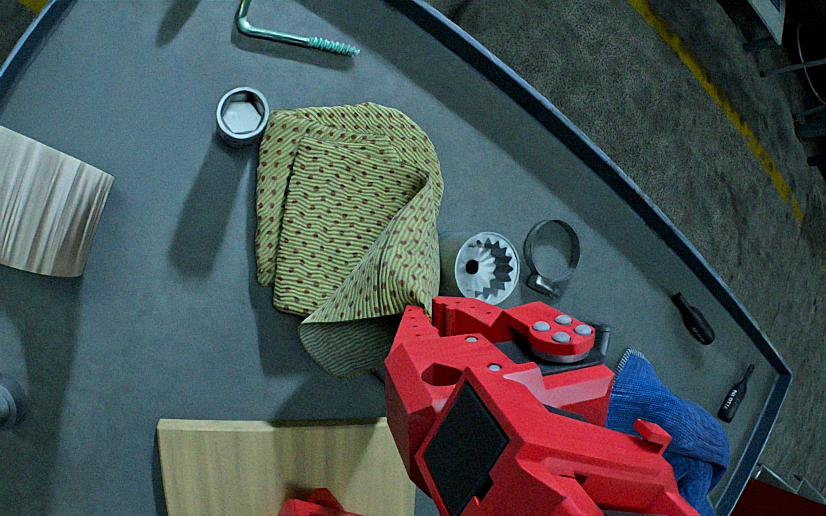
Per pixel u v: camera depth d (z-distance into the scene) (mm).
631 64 1451
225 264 287
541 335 165
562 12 1358
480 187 338
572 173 363
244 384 293
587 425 128
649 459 122
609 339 363
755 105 1706
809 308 1923
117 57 258
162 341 276
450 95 329
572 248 364
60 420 253
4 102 232
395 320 304
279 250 281
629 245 384
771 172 1748
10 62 216
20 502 239
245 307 292
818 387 2035
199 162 279
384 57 313
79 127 253
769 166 1742
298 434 289
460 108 332
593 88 1398
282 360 300
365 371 249
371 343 292
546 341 161
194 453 269
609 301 379
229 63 282
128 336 269
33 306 247
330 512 256
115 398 266
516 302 351
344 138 300
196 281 282
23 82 236
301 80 297
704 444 356
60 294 253
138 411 271
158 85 268
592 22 1396
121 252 266
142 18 261
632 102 1452
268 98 291
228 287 288
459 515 109
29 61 236
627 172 1448
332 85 303
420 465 133
